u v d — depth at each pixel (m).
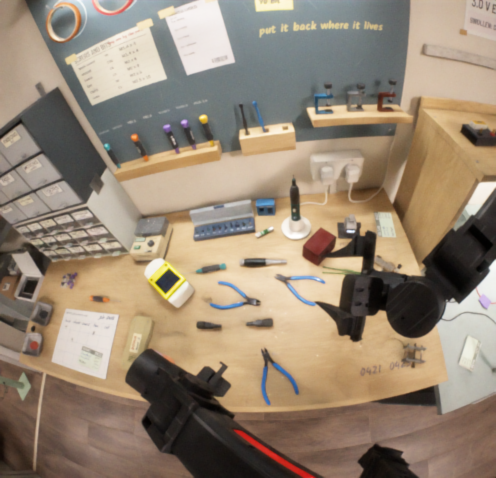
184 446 0.146
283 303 0.558
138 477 0.910
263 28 0.361
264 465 0.110
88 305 0.659
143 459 0.988
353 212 0.671
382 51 0.368
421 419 0.851
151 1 0.303
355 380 0.418
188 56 0.407
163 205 0.801
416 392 0.556
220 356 0.510
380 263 0.544
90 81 0.424
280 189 0.740
